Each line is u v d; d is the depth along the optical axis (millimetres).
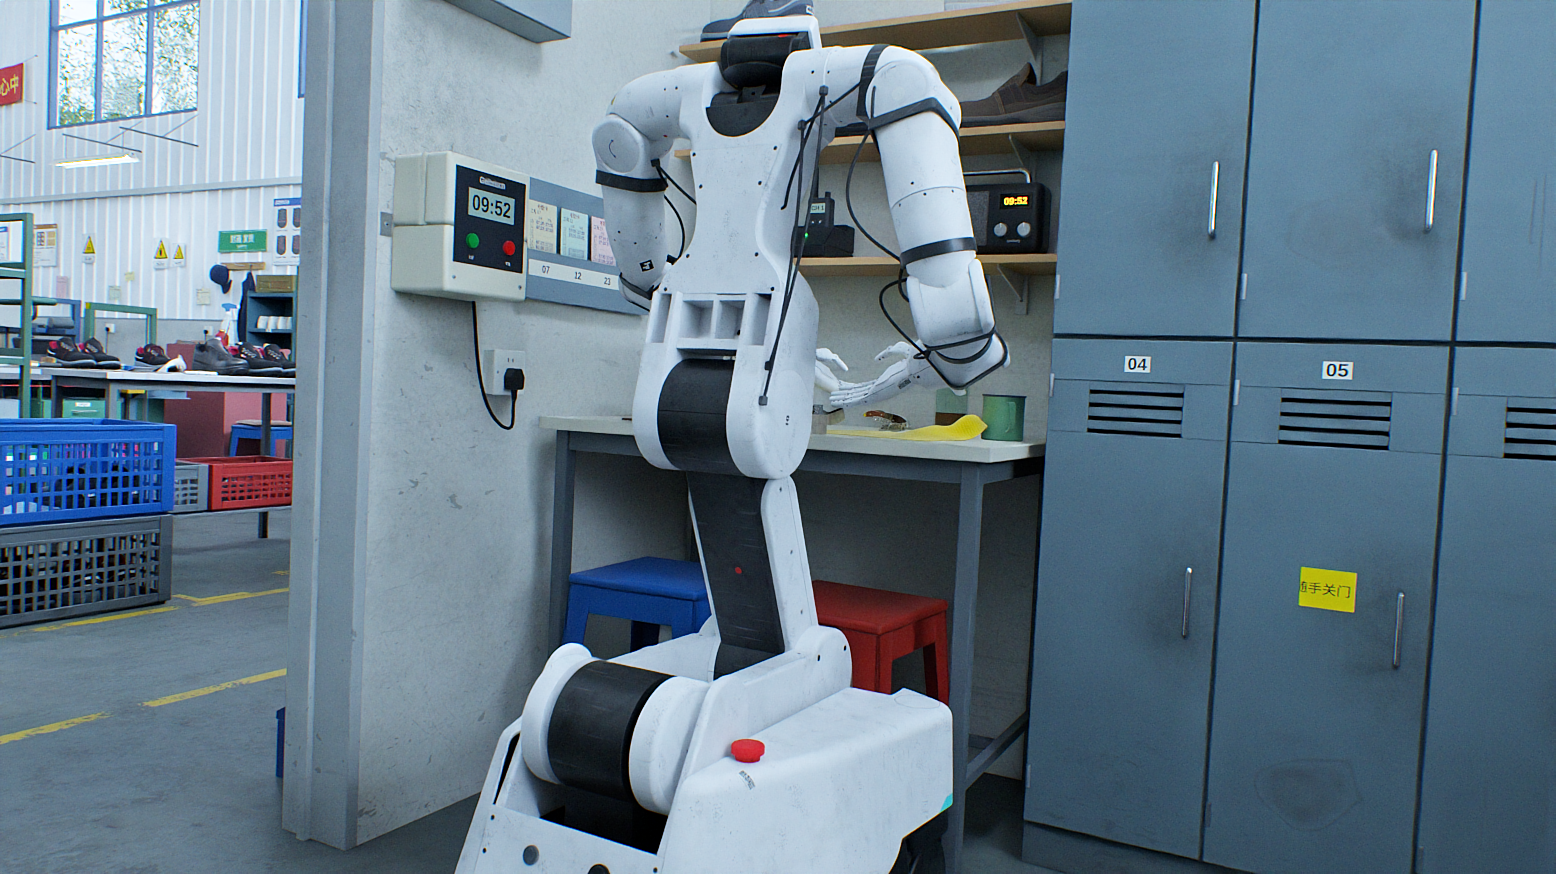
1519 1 1502
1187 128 1711
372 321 1767
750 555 1462
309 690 1807
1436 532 1574
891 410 2411
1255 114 1664
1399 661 1553
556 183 2156
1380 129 1584
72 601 3266
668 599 1903
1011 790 2217
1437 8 1548
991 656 2309
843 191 2460
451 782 2000
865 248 2436
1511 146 1509
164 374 4111
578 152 2211
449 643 1973
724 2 2603
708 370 1387
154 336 10125
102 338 10840
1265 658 1667
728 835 1171
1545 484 1495
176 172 10261
